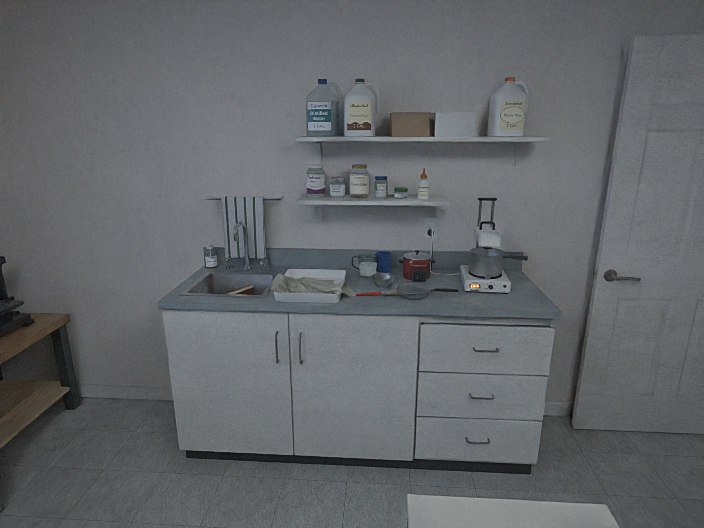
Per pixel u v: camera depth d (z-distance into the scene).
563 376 2.717
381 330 2.071
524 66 2.272
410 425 2.197
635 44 2.078
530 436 2.168
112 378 2.938
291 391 2.209
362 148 2.435
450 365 2.095
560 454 2.449
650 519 2.044
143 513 2.081
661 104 2.141
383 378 2.137
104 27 2.357
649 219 2.289
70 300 2.804
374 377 2.139
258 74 2.369
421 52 2.287
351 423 2.216
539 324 2.032
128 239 2.669
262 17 2.293
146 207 2.608
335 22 2.276
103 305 2.798
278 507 2.112
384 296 2.147
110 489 2.218
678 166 2.211
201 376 2.202
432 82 2.322
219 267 2.590
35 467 2.362
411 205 2.267
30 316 2.698
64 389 2.765
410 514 0.994
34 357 2.935
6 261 2.762
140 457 2.432
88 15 2.347
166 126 2.474
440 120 2.182
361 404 2.184
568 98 2.298
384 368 2.123
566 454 2.448
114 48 2.382
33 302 2.826
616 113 2.302
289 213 2.560
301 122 2.420
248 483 2.254
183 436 2.305
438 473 2.316
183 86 2.411
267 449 2.292
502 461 2.217
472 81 2.307
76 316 2.832
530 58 2.260
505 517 0.986
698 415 2.561
